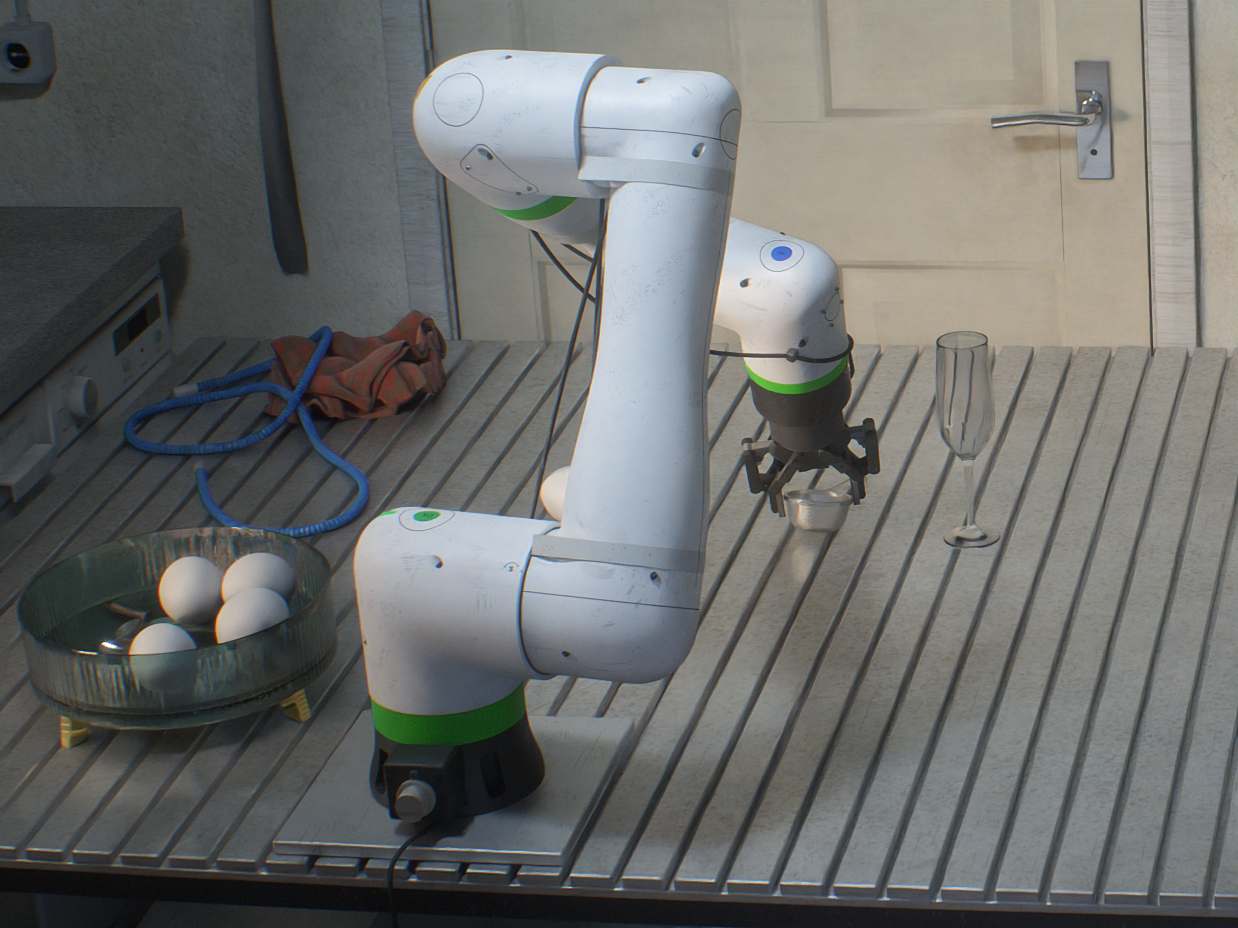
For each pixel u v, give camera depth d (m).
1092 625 3.366
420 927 3.768
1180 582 3.457
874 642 3.363
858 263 4.368
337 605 3.443
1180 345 4.340
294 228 4.416
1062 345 4.378
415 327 4.050
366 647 2.972
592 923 3.775
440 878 2.925
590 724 3.152
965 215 4.330
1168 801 3.021
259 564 3.277
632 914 2.930
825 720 3.183
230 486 3.747
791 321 3.347
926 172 4.316
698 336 2.940
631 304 2.921
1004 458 3.778
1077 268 4.337
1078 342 4.370
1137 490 3.684
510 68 2.976
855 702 3.217
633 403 2.907
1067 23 4.233
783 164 4.332
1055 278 4.356
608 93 2.950
